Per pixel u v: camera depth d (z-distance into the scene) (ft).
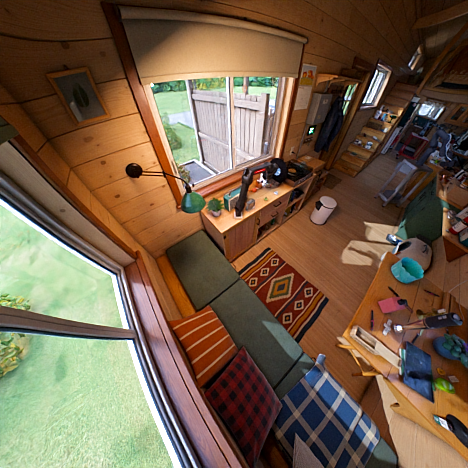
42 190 1.432
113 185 2.878
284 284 5.673
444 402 1.769
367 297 3.054
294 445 2.022
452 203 4.635
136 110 2.374
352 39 4.226
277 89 4.385
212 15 1.931
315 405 2.479
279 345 3.255
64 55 1.406
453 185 4.538
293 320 4.838
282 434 2.216
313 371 2.840
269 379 2.849
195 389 1.761
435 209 5.246
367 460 1.887
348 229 7.460
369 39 4.733
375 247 6.678
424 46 9.216
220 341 2.918
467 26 6.524
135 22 1.557
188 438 1.418
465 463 1.577
